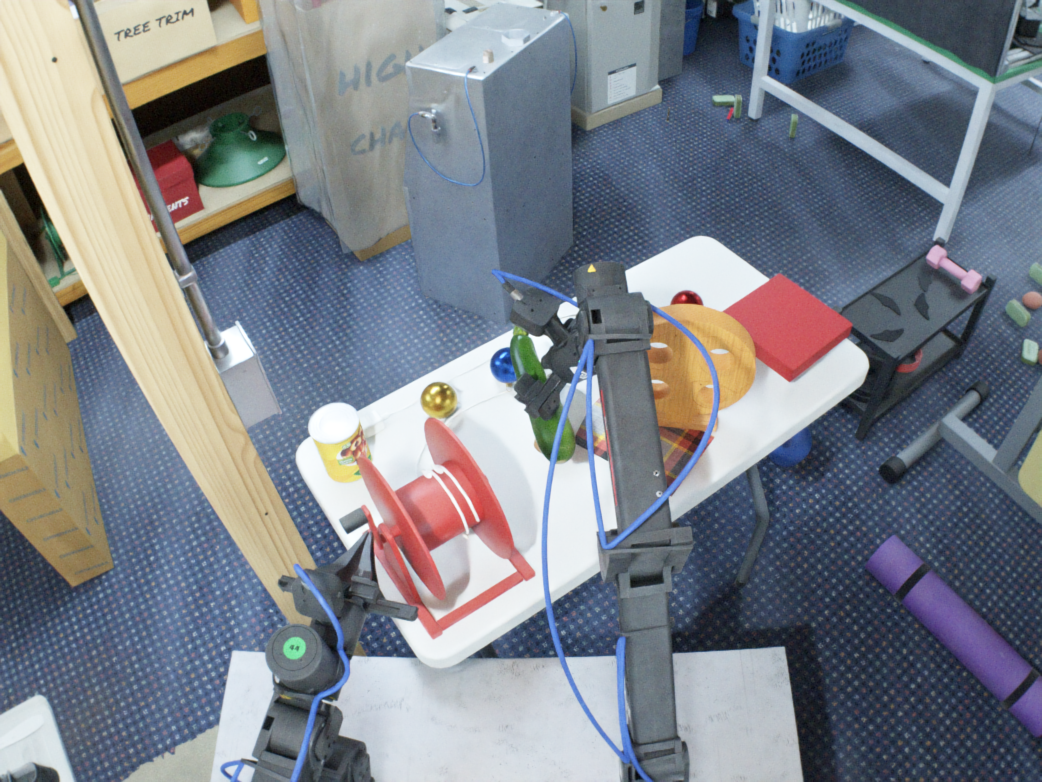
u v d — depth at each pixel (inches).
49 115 23.59
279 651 29.97
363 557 35.56
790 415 49.04
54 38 22.02
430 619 40.89
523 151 84.77
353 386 91.69
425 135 81.15
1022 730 60.10
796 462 79.97
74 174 25.56
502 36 76.88
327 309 100.57
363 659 43.28
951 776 58.49
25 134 23.41
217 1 97.84
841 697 64.70
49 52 22.21
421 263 96.89
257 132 110.09
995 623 67.47
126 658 69.96
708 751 38.84
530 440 48.85
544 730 40.21
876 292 81.12
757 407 49.60
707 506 78.79
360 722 40.82
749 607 71.29
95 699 66.98
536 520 45.13
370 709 41.31
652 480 31.41
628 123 126.51
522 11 82.61
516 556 43.14
